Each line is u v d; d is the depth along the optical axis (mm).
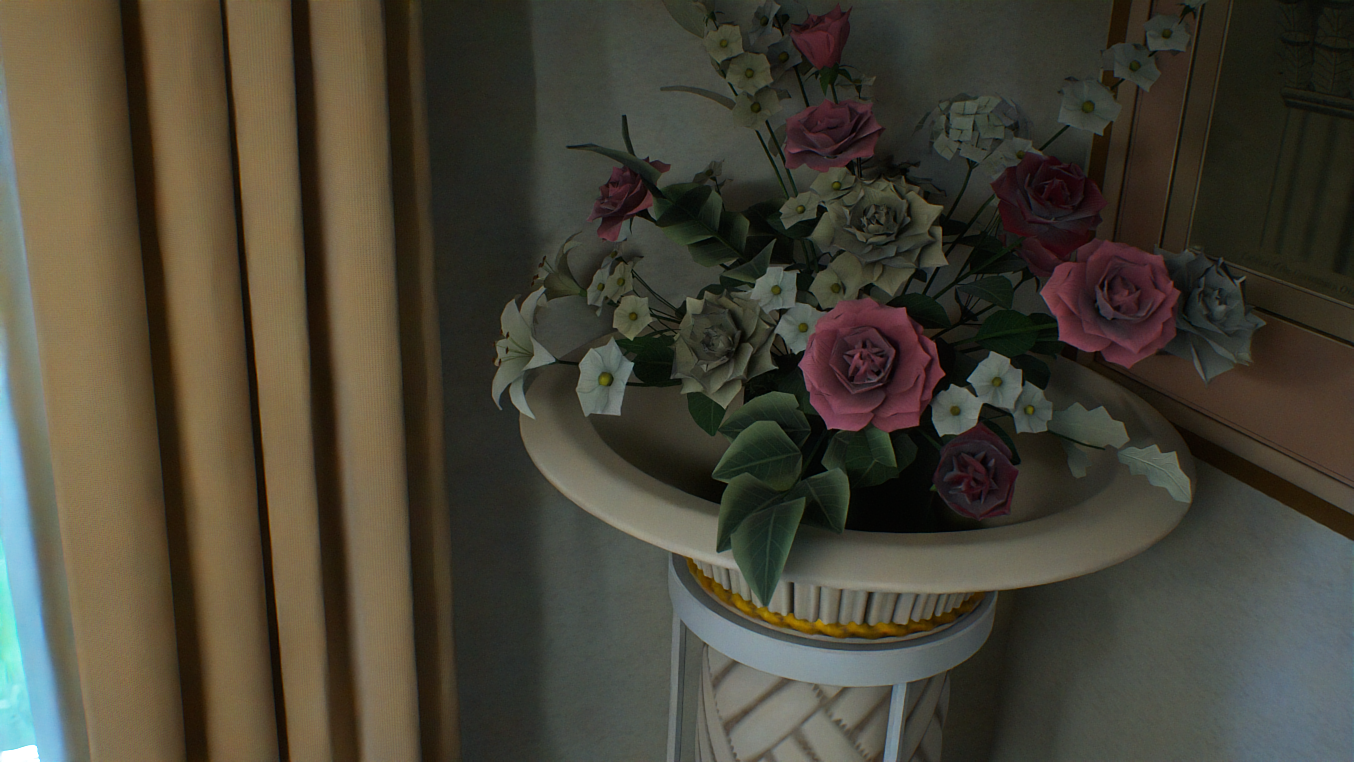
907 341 861
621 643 1514
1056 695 1719
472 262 1261
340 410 985
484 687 1454
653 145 1297
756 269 980
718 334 908
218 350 925
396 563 998
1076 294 833
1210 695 1461
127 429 889
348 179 886
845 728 1095
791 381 974
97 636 930
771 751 1123
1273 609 1362
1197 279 931
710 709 1173
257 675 1045
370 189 891
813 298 937
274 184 885
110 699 950
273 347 932
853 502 1050
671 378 928
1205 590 1448
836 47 1068
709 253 1052
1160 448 1036
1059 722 1720
